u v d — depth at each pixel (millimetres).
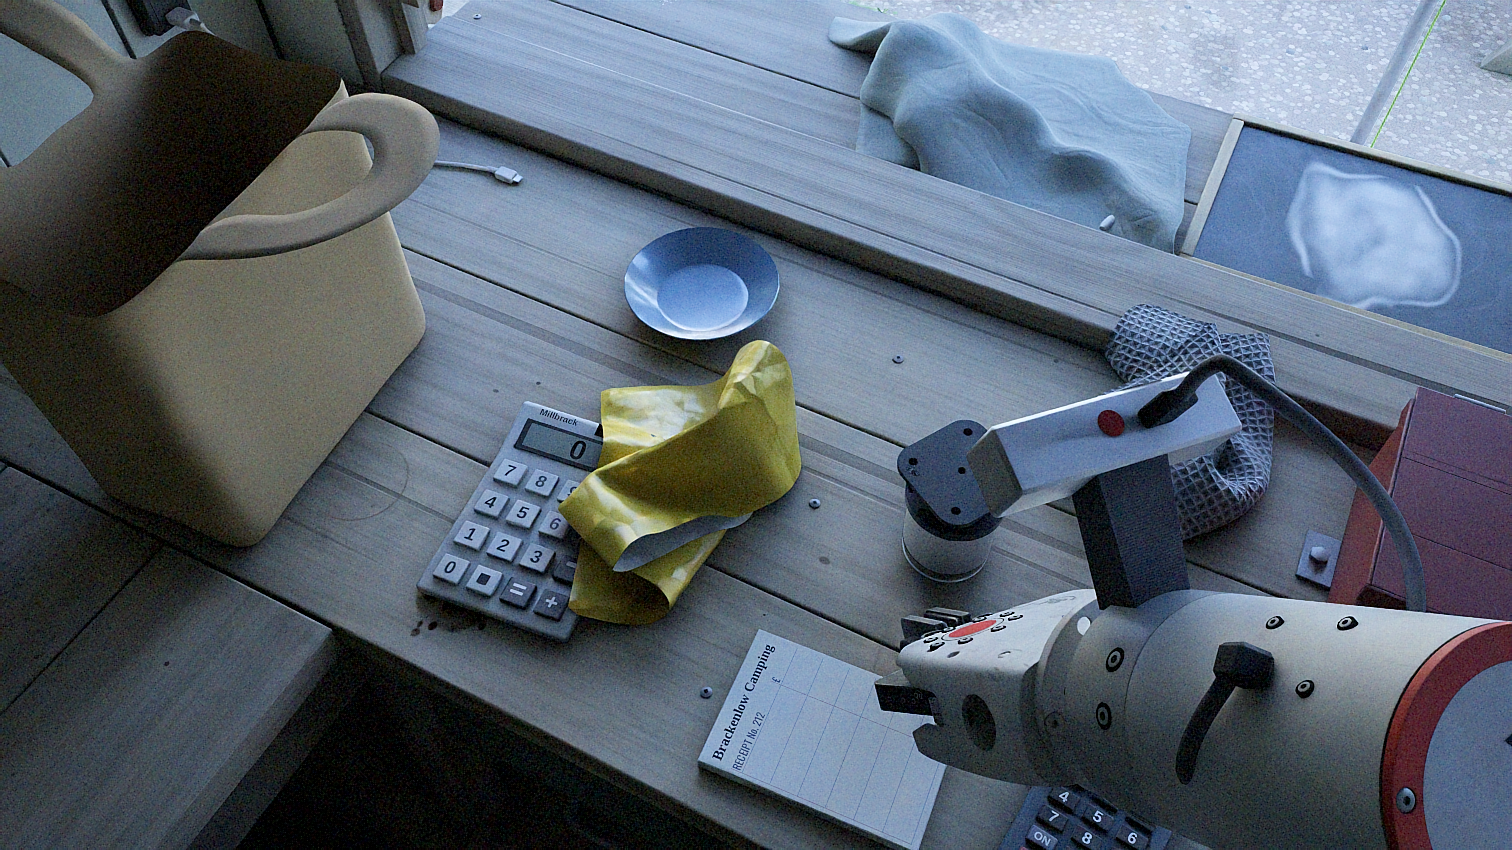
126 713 758
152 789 729
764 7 1213
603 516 789
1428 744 279
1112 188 1023
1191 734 333
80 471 869
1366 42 2639
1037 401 905
